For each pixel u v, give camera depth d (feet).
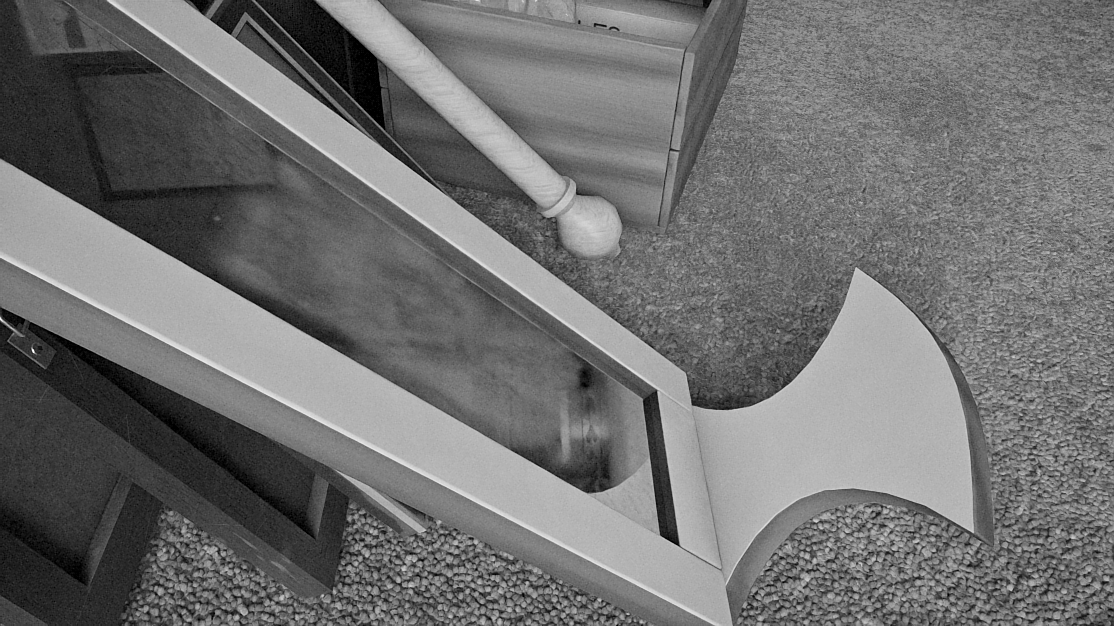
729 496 1.541
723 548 1.489
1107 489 1.758
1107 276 2.272
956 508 1.218
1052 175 2.636
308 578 1.440
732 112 2.842
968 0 3.628
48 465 1.409
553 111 2.173
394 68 1.818
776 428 1.543
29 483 1.364
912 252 2.322
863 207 2.469
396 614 1.489
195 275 0.953
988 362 2.014
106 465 1.534
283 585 1.520
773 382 1.943
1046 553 1.638
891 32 3.356
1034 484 1.753
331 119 1.329
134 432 1.189
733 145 2.689
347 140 1.330
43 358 1.089
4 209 0.821
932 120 2.858
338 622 1.476
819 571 1.581
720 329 2.066
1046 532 1.670
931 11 3.521
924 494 1.265
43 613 1.290
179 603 1.493
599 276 2.191
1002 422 1.879
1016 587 1.580
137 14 1.124
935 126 2.832
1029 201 2.524
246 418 0.965
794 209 2.443
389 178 1.360
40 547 1.355
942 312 2.142
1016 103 2.965
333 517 1.546
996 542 1.650
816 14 3.460
